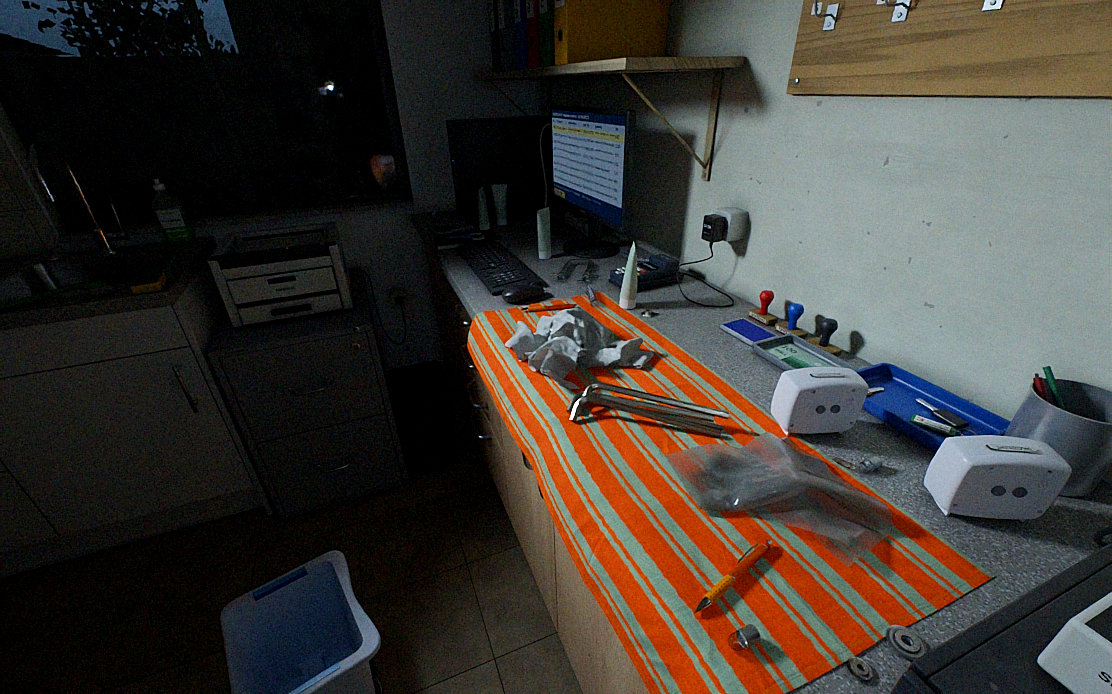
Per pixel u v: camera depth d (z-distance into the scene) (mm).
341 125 9492
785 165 984
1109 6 532
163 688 1282
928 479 598
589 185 1413
